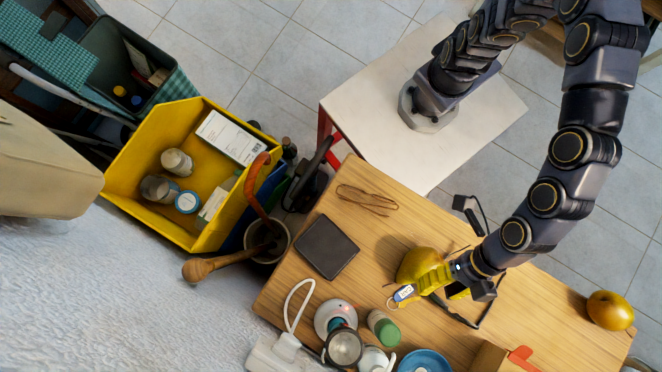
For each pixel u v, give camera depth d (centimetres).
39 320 34.2
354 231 78.6
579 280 166.5
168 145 107.0
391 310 76.7
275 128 169.0
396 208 79.7
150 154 101.0
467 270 48.8
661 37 185.7
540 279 79.2
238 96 170.2
